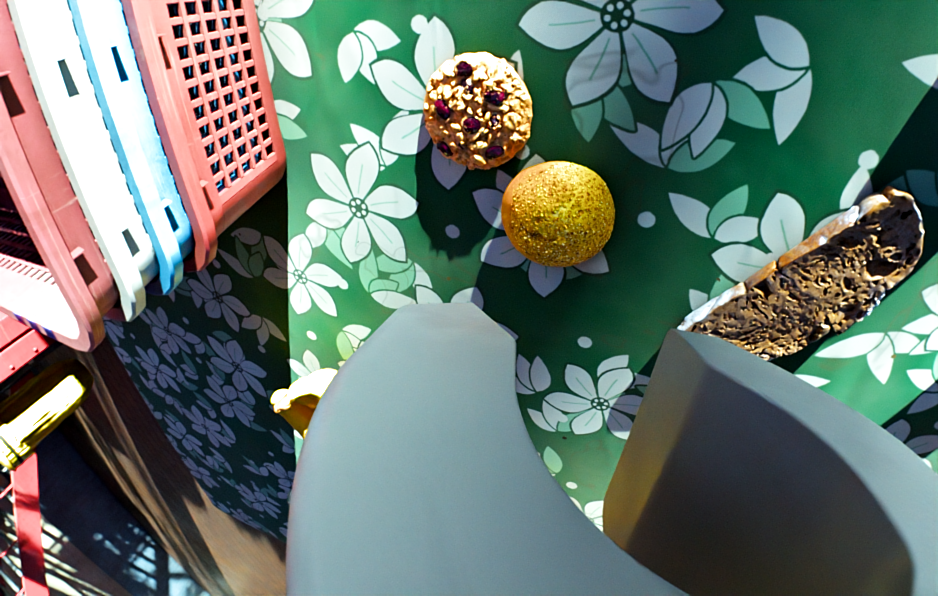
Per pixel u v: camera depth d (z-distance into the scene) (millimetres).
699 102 249
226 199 299
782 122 239
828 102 225
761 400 68
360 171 349
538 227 286
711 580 73
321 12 287
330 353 487
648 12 232
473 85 275
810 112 231
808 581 52
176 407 737
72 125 182
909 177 228
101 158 209
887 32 196
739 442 71
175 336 595
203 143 272
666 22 232
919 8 184
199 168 272
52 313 243
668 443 90
